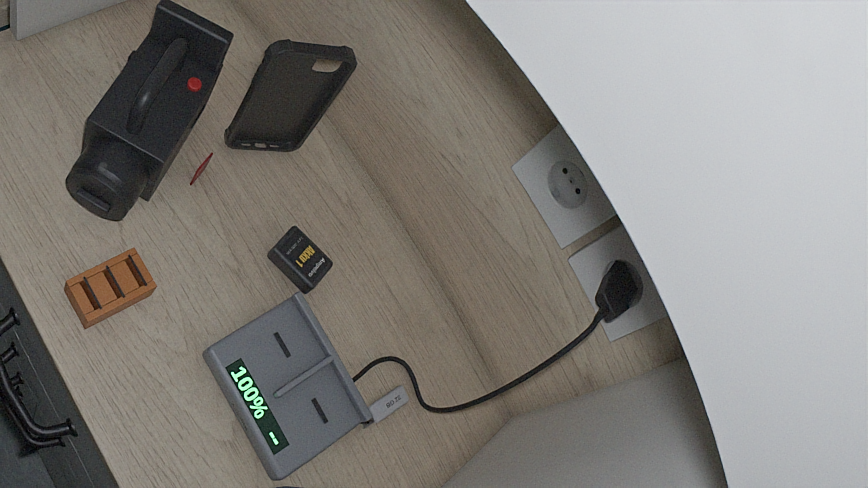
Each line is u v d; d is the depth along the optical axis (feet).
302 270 1.762
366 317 1.763
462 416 1.607
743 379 0.271
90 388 1.701
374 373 1.687
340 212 1.917
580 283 1.194
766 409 0.239
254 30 2.239
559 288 1.300
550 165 1.203
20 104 2.097
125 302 1.719
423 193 1.745
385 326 1.748
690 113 0.302
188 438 1.634
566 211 1.189
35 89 2.122
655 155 0.351
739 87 0.245
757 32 0.212
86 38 2.216
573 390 1.304
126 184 1.695
